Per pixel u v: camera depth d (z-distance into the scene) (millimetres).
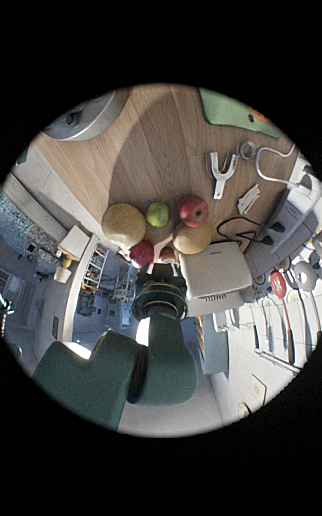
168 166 120
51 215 740
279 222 132
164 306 85
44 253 667
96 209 185
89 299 3745
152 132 64
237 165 93
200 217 163
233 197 160
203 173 126
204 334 674
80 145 52
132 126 51
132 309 95
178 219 235
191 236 212
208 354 551
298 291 87
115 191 156
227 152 78
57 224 840
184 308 99
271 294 205
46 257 698
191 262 297
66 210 779
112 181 135
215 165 98
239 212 186
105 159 92
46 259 699
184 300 90
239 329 415
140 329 72
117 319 4425
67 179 96
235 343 433
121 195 166
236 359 349
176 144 83
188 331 3304
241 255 252
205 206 147
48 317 661
